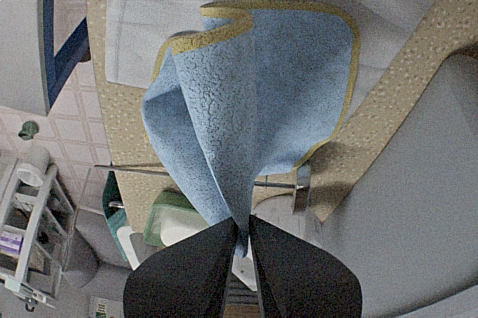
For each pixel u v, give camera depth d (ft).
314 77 0.584
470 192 0.423
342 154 0.860
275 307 0.333
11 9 0.922
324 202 1.091
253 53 0.397
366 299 0.704
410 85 0.634
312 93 0.609
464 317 0.338
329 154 0.862
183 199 1.025
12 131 5.189
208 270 0.257
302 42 0.541
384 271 0.660
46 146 5.588
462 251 0.409
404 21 0.460
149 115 0.596
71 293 9.836
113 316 11.825
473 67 0.477
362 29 0.490
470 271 0.373
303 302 0.214
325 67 0.565
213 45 0.337
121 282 6.600
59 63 1.568
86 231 5.443
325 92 0.602
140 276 0.232
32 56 1.145
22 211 5.945
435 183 0.537
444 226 0.480
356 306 0.212
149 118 0.592
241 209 0.417
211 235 0.356
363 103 0.695
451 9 0.452
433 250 0.495
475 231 0.388
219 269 0.306
